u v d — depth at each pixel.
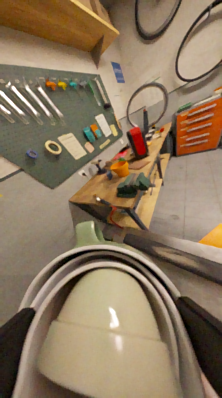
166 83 1.578
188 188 1.401
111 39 1.021
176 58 1.291
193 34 1.188
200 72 1.388
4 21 0.546
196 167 1.671
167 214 1.227
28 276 0.700
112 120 1.378
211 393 0.140
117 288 0.053
